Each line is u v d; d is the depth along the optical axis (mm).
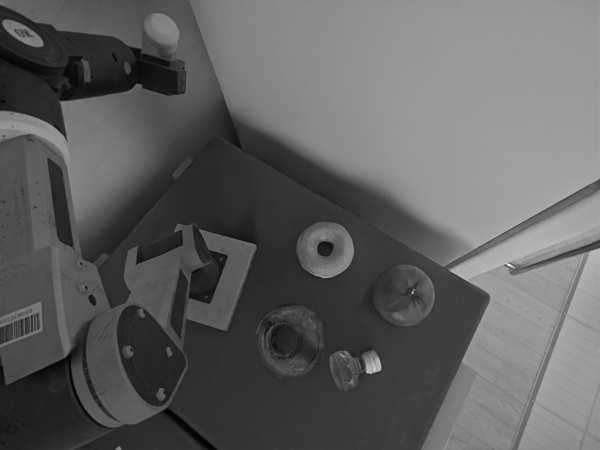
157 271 365
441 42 347
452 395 527
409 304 487
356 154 614
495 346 1436
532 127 367
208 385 524
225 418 508
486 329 1460
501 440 1318
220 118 852
